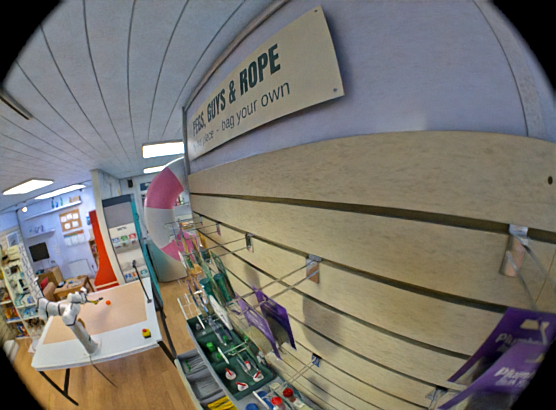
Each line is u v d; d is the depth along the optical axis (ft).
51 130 1.175
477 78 0.246
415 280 0.606
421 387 0.515
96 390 2.047
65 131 1.501
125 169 7.743
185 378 2.404
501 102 0.204
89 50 0.529
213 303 0.728
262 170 1.260
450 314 0.465
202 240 2.063
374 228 0.735
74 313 2.214
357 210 0.829
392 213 0.694
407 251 0.627
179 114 2.980
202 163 2.376
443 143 0.431
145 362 4.317
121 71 1.086
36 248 5.609
